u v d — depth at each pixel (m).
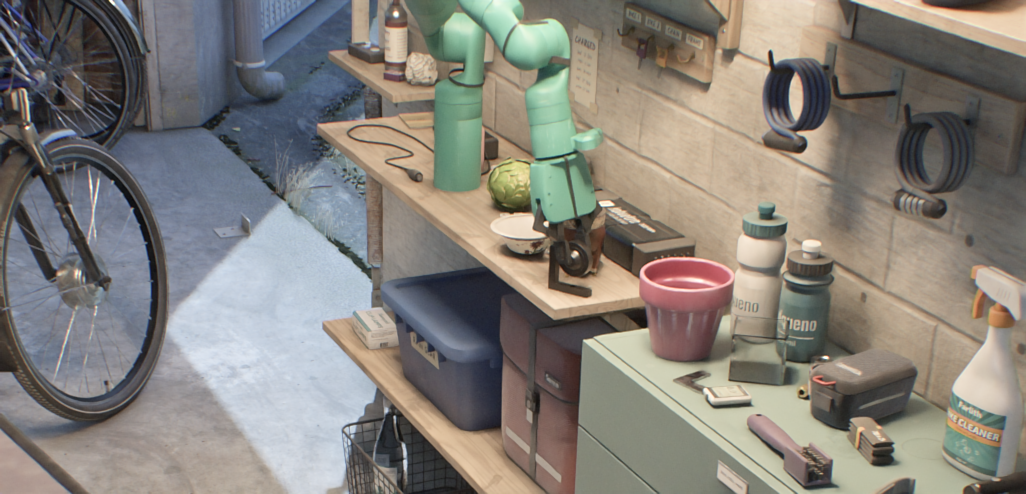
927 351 2.498
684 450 2.459
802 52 2.624
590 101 3.307
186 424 4.417
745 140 2.840
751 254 2.631
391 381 3.661
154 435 4.356
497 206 3.280
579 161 2.792
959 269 2.406
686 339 2.599
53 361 4.758
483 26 2.766
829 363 2.441
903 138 2.328
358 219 5.915
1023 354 2.318
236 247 5.620
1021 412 2.241
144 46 6.215
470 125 3.299
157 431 4.377
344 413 4.497
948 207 2.406
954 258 2.412
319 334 4.976
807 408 2.482
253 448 4.301
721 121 2.897
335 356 4.834
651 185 3.146
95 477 4.144
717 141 2.918
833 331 2.700
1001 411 2.234
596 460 2.725
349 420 4.460
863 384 2.393
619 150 3.236
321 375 4.714
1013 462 2.272
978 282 2.235
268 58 7.881
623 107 3.195
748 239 2.632
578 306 2.830
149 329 4.599
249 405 4.529
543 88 2.734
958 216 2.390
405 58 4.009
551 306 2.824
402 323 3.592
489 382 3.400
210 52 6.895
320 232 5.789
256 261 5.507
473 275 3.689
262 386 4.640
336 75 7.657
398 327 3.623
